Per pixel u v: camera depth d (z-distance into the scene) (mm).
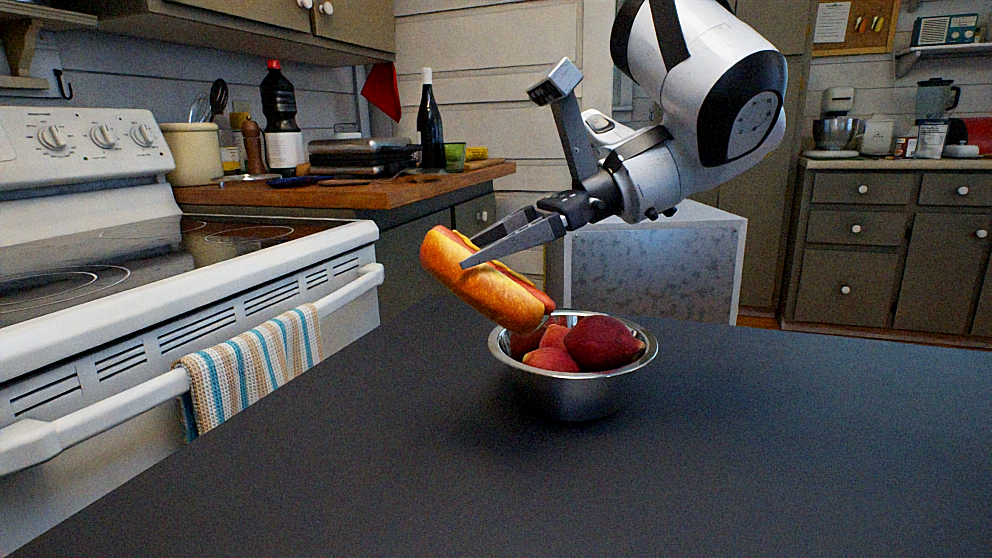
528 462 537
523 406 645
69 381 569
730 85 413
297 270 932
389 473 525
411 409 645
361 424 615
